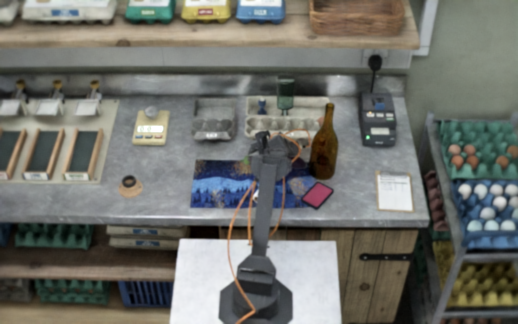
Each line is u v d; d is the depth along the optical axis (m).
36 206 2.174
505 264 2.533
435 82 2.527
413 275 2.911
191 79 2.510
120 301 2.847
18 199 2.195
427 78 2.515
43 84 2.531
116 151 2.354
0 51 2.354
